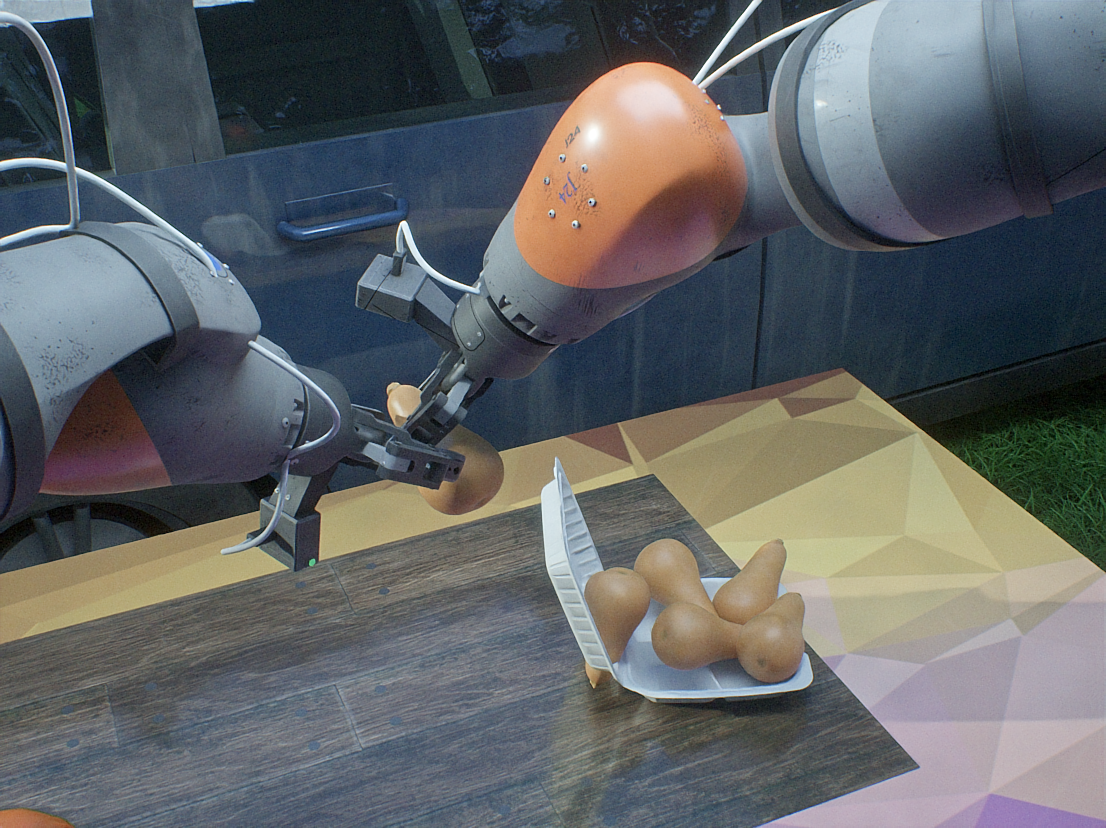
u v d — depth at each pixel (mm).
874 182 724
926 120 694
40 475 657
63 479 770
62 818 1271
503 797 1279
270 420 855
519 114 2053
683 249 866
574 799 1274
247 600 1541
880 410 1859
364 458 951
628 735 1344
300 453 910
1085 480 2914
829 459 1758
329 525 1663
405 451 938
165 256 752
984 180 707
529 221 896
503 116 2044
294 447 905
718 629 1363
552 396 2284
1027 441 3063
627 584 1346
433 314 999
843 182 734
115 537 2170
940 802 1260
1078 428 3062
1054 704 1365
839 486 1705
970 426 3116
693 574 1440
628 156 826
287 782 1302
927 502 1670
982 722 1347
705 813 1255
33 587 1574
